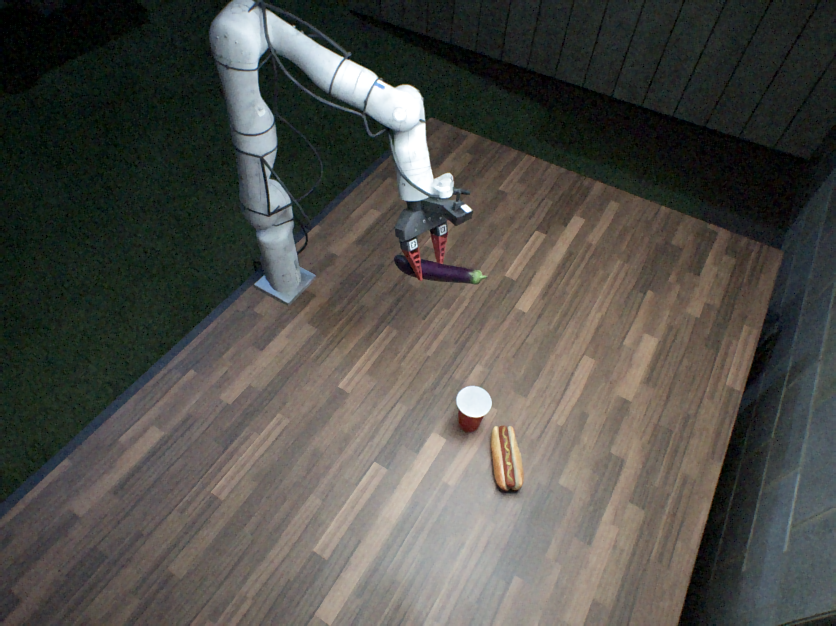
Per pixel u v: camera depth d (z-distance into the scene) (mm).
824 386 1623
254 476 1240
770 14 2928
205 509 1193
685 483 1265
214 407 1340
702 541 1944
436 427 1327
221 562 1131
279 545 1154
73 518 1175
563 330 1515
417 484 1241
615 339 1503
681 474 1278
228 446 1281
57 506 1188
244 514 1190
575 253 1695
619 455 1300
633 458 1297
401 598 1102
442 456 1283
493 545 1168
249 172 1196
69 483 1219
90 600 1084
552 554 1162
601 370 1441
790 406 1784
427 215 1142
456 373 1420
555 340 1494
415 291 1582
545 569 1144
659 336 1514
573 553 1165
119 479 1227
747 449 1958
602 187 1888
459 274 1182
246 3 971
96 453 1261
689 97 3406
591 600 1112
